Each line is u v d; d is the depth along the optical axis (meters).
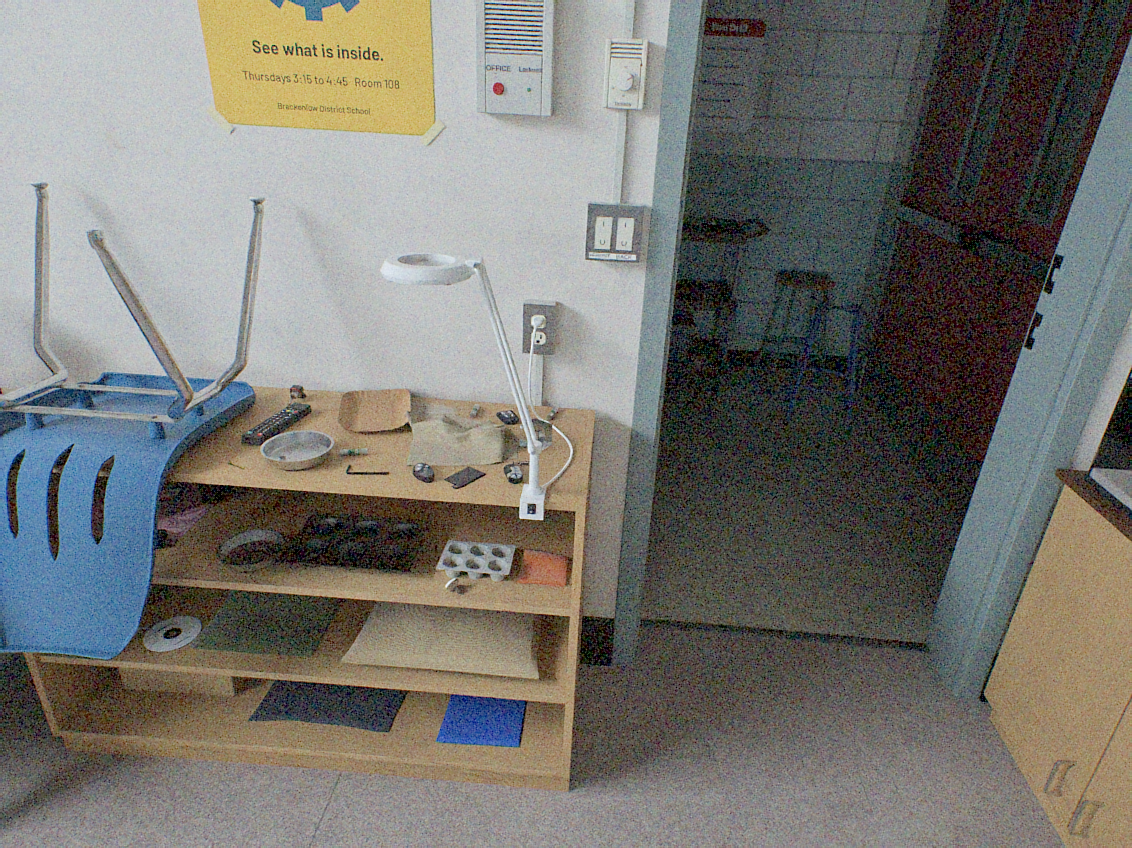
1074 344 1.585
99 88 1.490
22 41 1.464
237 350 1.498
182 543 1.578
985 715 1.938
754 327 4.255
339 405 1.654
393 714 1.734
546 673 1.593
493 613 1.670
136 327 1.710
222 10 1.410
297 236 1.588
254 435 1.456
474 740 1.673
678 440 3.375
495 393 1.715
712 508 2.830
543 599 1.455
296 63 1.439
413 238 1.571
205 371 1.747
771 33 3.614
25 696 1.860
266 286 1.643
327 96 1.460
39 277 1.517
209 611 1.733
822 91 3.706
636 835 1.578
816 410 3.777
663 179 1.469
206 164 1.537
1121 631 1.440
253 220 1.500
